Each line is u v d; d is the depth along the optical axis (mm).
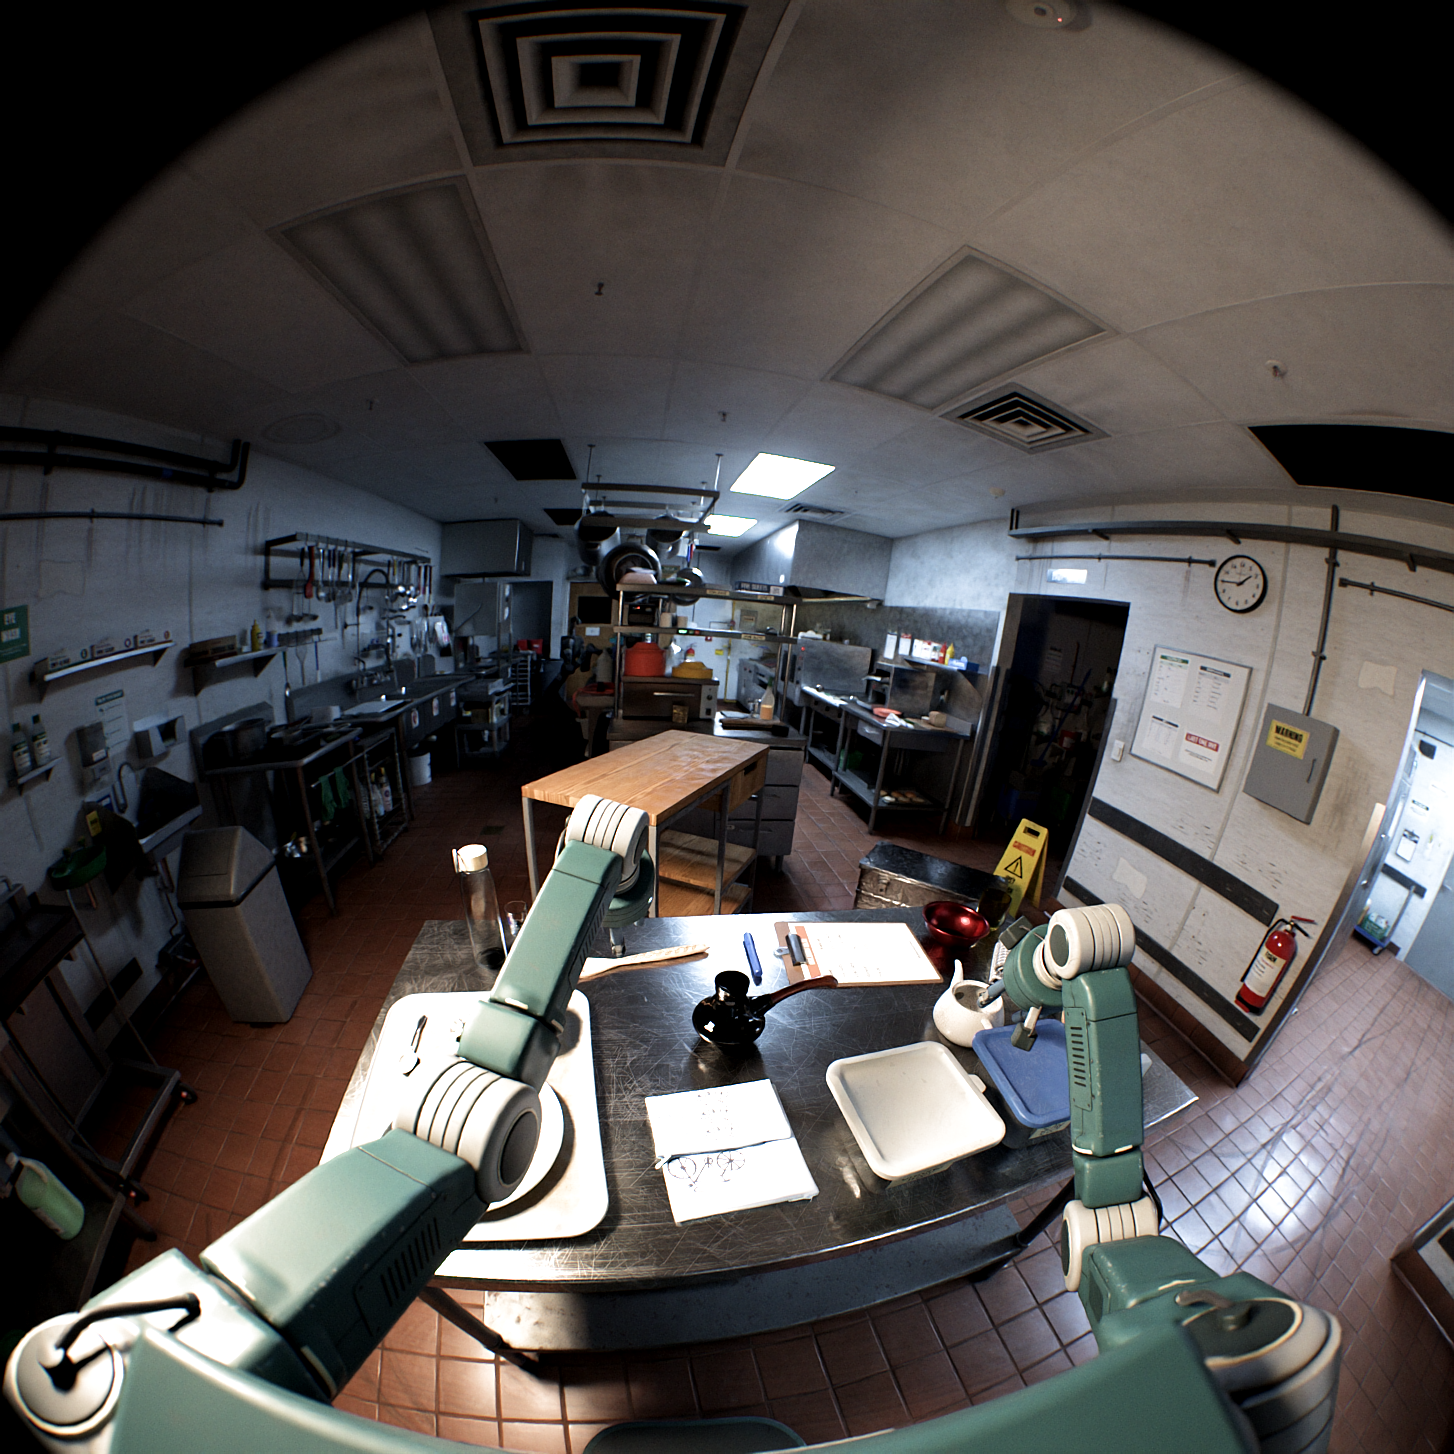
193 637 1394
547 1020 377
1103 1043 394
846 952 1063
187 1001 1391
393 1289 168
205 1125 977
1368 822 1205
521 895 2746
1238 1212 1165
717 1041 753
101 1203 389
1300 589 1337
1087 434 1544
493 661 6344
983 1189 578
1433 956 2566
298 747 1864
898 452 2413
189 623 1335
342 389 1145
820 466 2905
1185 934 2180
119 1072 852
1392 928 2856
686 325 1222
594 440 2490
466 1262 404
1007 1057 690
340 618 2833
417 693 3779
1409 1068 1610
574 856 459
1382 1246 738
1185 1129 1579
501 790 4214
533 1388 729
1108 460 1721
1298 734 1447
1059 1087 634
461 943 925
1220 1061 1873
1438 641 750
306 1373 83
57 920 549
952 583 4057
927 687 4265
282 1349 79
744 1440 581
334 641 2876
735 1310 859
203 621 1440
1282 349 461
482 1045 340
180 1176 763
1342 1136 1335
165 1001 1297
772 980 962
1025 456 2018
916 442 2205
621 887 564
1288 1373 59
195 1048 1217
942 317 1016
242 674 1880
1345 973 2727
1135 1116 371
